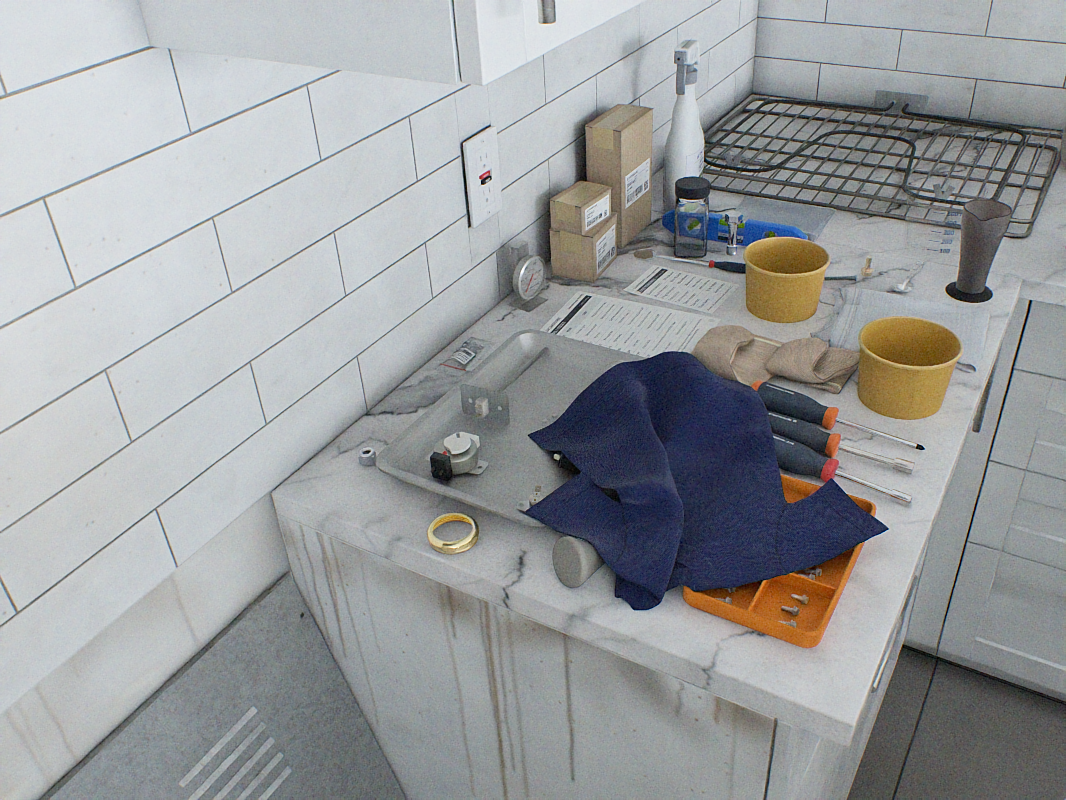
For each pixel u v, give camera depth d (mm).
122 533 906
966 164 1689
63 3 725
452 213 1238
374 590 1068
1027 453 1562
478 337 1323
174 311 891
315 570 1113
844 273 1418
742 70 2019
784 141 1866
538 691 1004
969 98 1887
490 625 986
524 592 928
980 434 1588
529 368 1249
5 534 797
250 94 903
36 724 876
